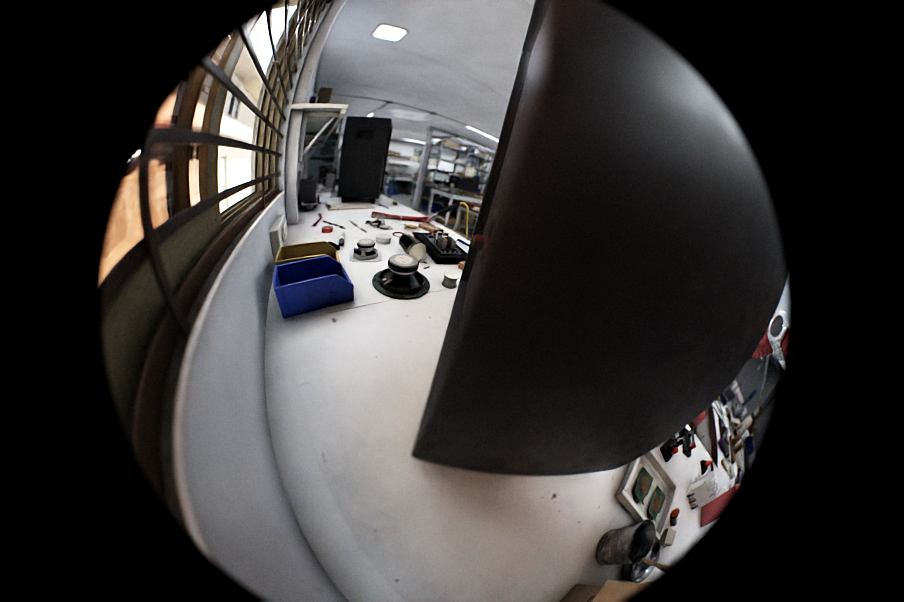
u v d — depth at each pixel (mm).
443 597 59
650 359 57
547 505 170
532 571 85
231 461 71
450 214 5132
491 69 952
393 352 350
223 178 1984
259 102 298
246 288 231
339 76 1116
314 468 167
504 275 52
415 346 373
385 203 1415
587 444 108
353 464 188
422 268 631
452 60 906
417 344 378
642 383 65
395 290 483
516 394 80
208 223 146
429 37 581
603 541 91
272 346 284
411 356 352
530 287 53
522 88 225
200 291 114
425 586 73
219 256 166
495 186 359
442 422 108
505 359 69
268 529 53
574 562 80
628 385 67
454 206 855
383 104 2271
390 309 442
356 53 722
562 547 109
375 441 221
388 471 193
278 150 509
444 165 8089
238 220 230
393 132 4778
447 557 111
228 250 186
